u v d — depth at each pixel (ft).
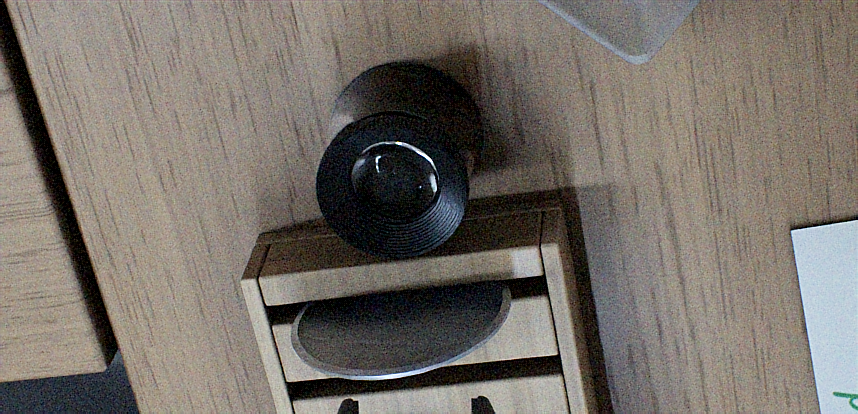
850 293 1.460
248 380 1.578
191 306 1.544
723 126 1.401
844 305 1.466
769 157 1.410
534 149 1.429
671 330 1.503
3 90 1.455
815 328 1.481
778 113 1.390
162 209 1.497
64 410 5.243
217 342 1.561
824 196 1.423
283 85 1.424
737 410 1.538
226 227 1.499
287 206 1.482
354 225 1.361
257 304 1.434
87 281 1.561
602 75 1.390
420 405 1.468
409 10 1.379
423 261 1.396
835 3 1.339
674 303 1.489
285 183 1.471
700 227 1.449
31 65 1.440
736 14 1.352
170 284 1.535
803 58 1.364
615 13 1.362
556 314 1.408
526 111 1.413
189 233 1.506
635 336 1.510
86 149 1.475
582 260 1.478
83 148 1.474
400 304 1.428
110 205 1.500
